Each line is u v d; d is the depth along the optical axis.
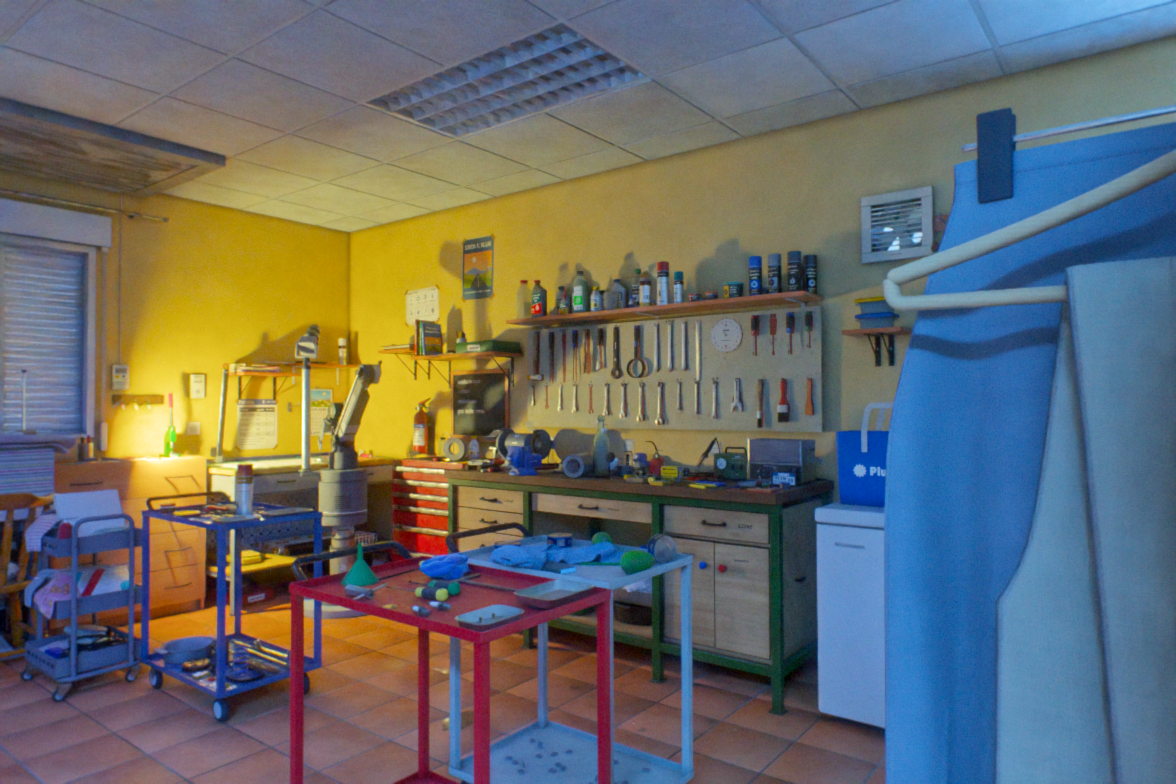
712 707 3.147
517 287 4.914
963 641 0.552
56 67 3.078
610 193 4.465
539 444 4.403
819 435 3.672
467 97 3.446
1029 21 2.739
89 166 4.195
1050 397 0.478
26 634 3.950
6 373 4.310
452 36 2.833
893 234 3.519
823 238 3.673
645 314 4.160
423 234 5.493
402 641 4.044
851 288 3.587
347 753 2.745
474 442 4.941
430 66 3.083
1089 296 0.434
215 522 3.050
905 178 3.444
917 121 3.415
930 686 0.541
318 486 5.004
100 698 3.271
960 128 3.305
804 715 3.063
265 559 4.967
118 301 4.701
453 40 2.864
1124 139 0.480
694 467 4.092
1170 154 0.424
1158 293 0.413
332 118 3.637
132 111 3.557
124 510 4.345
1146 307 0.416
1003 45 2.934
